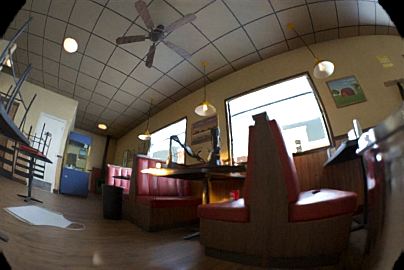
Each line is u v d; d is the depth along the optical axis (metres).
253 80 2.366
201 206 1.063
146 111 4.193
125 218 1.916
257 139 0.912
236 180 2.146
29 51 0.844
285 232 0.630
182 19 1.336
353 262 0.243
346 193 0.484
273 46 1.946
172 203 1.723
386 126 0.148
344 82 1.235
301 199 0.741
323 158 1.383
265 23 1.533
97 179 4.976
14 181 1.121
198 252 0.986
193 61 2.462
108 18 1.277
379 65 0.657
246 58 2.325
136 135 5.012
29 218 0.479
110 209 1.702
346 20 0.767
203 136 2.801
